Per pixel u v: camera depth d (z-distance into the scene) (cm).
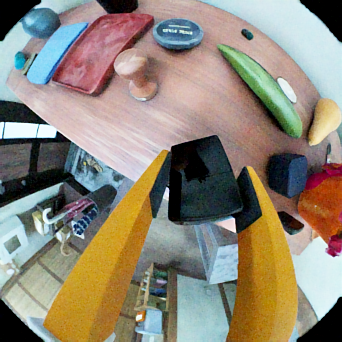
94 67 11.9
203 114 13.4
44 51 8.6
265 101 10.9
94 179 128.3
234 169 14.5
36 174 73.3
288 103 9.0
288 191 10.8
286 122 10.3
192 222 5.2
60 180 104.0
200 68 12.1
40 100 13.0
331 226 5.7
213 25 10.0
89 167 125.6
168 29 9.1
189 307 79.7
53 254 95.1
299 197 14.9
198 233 78.5
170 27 9.0
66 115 13.7
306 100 11.3
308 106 11.5
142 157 14.7
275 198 15.1
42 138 67.2
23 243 45.1
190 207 5.4
